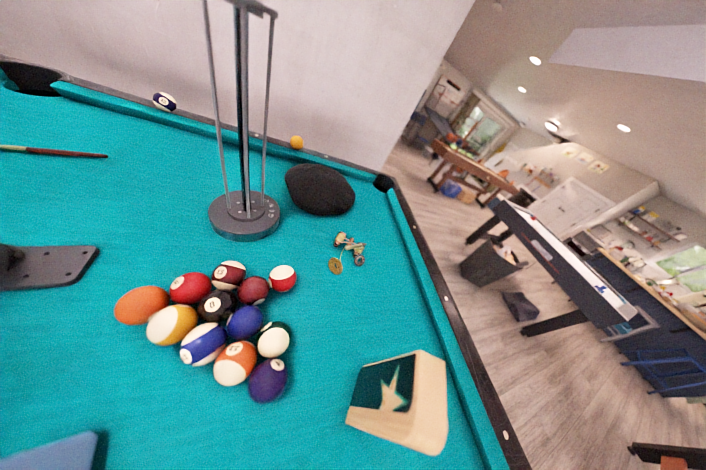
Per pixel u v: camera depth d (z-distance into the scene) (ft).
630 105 5.885
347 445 0.821
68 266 0.773
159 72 3.618
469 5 3.741
